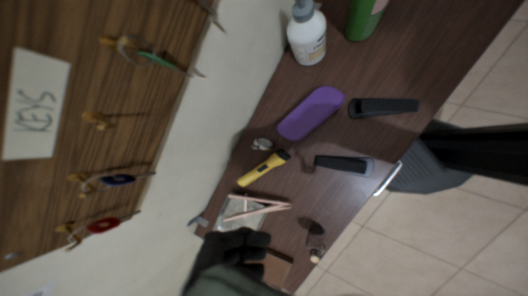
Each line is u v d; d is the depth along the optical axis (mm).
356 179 347
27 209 141
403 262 1126
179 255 545
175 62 179
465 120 968
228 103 324
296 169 387
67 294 244
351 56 333
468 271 1018
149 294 508
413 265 1109
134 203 238
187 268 708
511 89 898
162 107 195
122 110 161
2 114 105
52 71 112
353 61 332
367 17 261
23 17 94
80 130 142
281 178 401
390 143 323
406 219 1102
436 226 1052
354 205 353
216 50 234
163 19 149
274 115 394
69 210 169
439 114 1004
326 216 373
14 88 103
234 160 440
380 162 331
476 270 1005
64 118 130
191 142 294
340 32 336
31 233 152
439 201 1037
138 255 344
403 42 304
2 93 101
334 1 335
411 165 855
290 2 318
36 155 127
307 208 386
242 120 410
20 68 101
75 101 130
